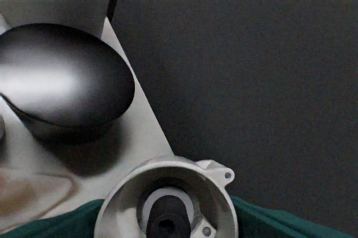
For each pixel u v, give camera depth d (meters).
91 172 0.133
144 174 0.082
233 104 0.178
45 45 0.092
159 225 0.064
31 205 0.106
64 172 0.122
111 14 0.308
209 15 0.164
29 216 0.103
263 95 0.152
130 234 0.078
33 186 0.109
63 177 0.121
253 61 0.149
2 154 0.105
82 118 0.091
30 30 0.089
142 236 0.079
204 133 0.226
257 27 0.138
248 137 0.178
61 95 0.088
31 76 0.082
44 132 0.099
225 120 0.193
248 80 0.158
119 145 0.156
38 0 0.104
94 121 0.095
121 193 0.079
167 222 0.069
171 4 0.193
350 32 0.102
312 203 0.153
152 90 0.283
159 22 0.217
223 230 0.070
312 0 0.109
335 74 0.113
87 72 0.102
